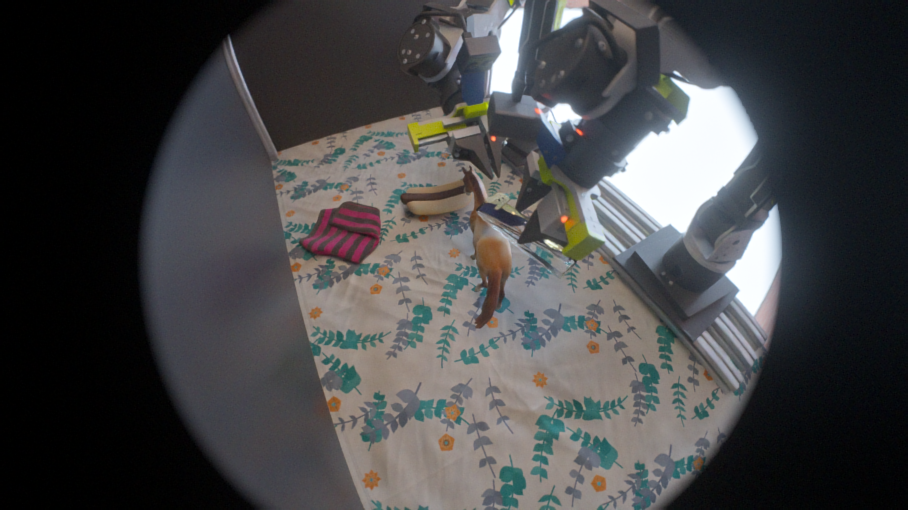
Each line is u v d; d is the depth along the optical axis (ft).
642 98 0.635
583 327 1.463
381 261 1.681
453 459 1.104
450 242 1.780
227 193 1.047
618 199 1.928
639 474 1.054
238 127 1.540
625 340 1.422
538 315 1.499
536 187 1.103
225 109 1.357
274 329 1.010
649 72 0.551
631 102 0.655
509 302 1.541
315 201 1.974
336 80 2.170
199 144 0.893
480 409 1.224
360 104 2.422
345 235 1.762
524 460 1.105
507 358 1.362
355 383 1.272
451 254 1.725
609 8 0.556
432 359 1.350
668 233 1.720
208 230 0.785
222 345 0.633
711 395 1.237
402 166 2.227
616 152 0.767
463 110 1.196
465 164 2.261
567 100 0.655
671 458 1.080
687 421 1.173
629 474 1.057
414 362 1.340
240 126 1.596
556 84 0.619
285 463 0.652
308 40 1.847
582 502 1.004
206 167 0.909
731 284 1.497
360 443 1.126
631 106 0.659
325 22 1.812
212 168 0.965
